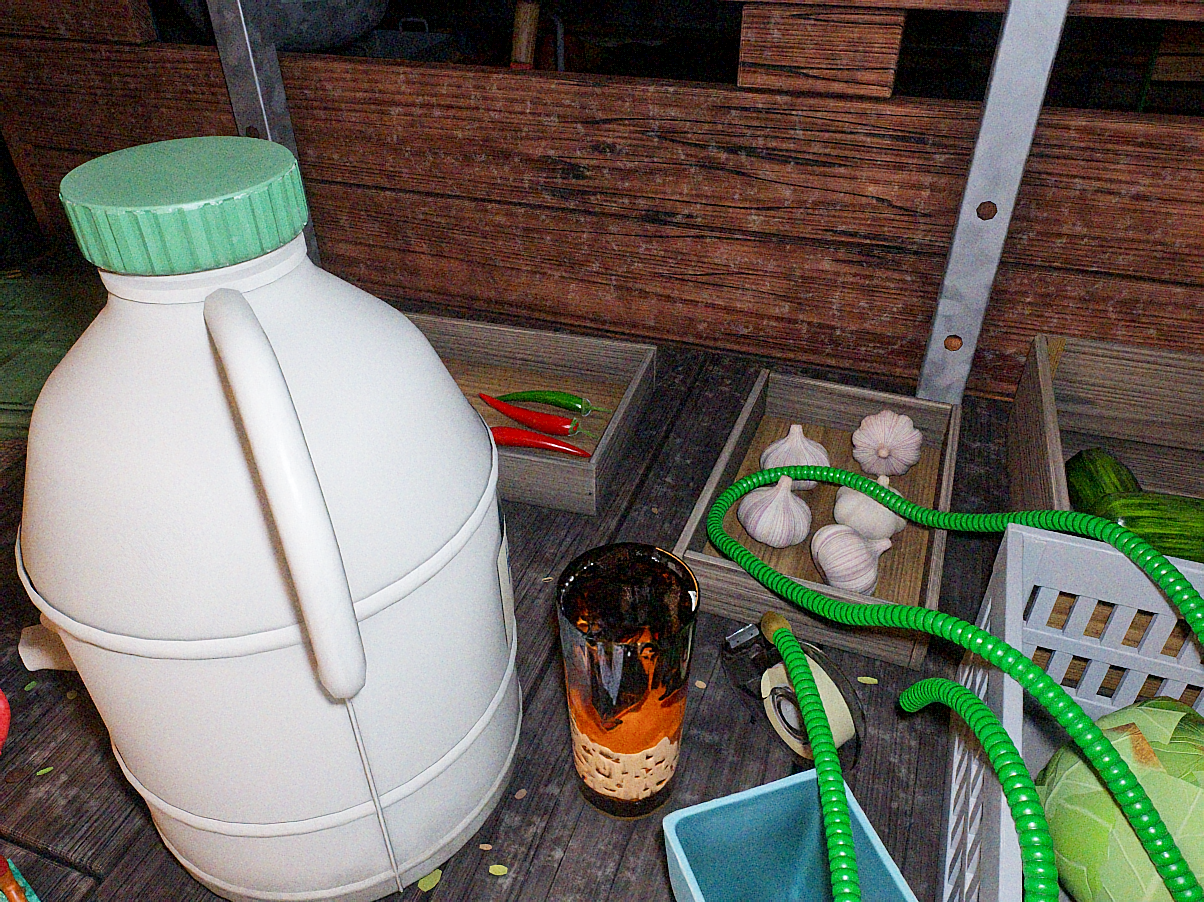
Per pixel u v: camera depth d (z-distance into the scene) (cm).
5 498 72.7
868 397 75.2
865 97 74.1
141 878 46.4
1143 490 70.2
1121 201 70.6
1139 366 71.3
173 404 31.2
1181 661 47.4
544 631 60.0
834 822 37.6
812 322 85.6
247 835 39.0
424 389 36.3
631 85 78.9
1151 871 36.2
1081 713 36.6
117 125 101.6
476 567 39.2
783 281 84.2
